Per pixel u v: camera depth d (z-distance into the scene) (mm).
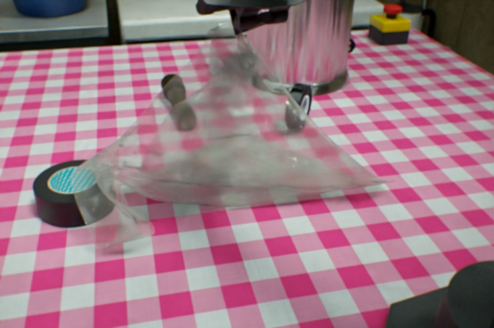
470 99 936
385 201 663
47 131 814
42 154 754
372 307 510
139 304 510
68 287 529
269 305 511
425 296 511
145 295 521
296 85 797
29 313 499
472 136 816
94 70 1036
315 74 928
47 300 513
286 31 889
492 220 632
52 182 637
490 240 600
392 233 609
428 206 655
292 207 650
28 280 537
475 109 900
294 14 871
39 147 771
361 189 686
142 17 1326
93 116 861
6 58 1088
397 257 573
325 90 944
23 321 491
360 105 909
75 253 573
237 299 517
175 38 1353
